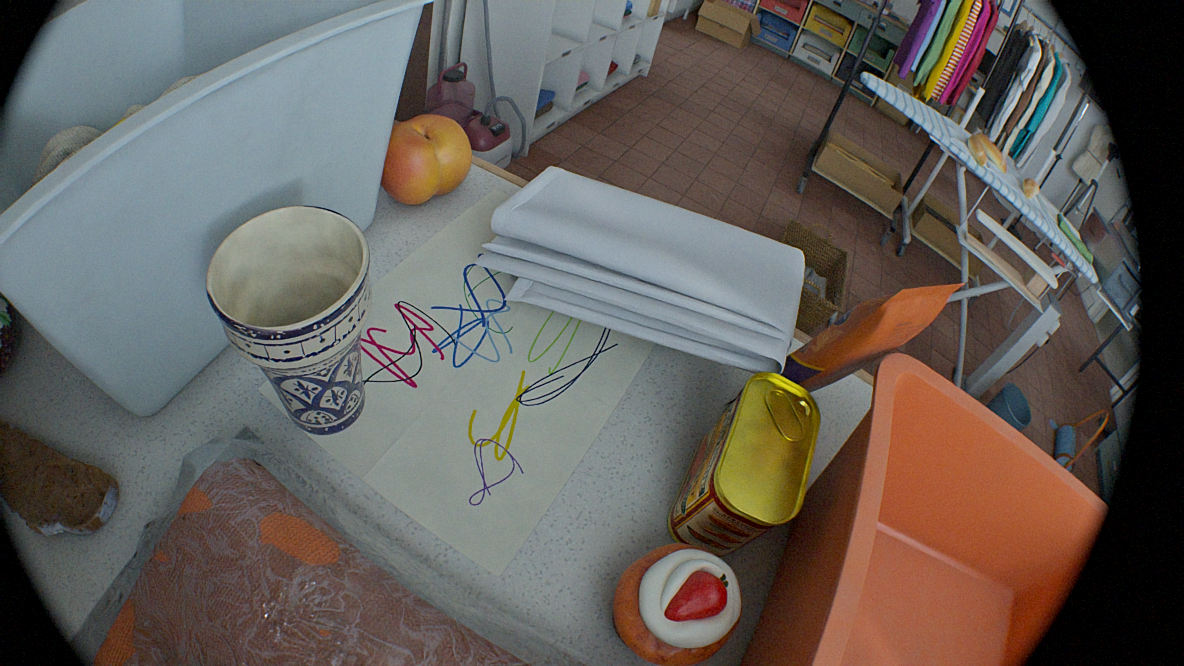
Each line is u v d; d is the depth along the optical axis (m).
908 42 1.782
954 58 1.541
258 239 0.264
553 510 0.324
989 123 1.632
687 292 0.354
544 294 0.386
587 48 2.342
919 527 0.324
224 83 0.197
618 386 0.394
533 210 0.398
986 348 1.982
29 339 0.296
